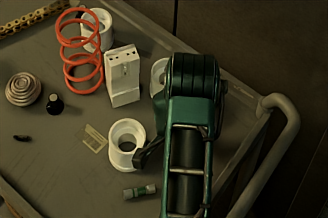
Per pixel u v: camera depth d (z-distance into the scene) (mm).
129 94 877
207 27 1024
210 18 1003
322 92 913
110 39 955
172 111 569
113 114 879
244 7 924
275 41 920
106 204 784
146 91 910
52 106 866
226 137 861
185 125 570
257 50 965
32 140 843
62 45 872
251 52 979
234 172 821
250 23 937
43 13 990
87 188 798
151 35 985
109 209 779
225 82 597
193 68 576
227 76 908
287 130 790
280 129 1051
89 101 893
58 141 844
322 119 952
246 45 977
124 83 857
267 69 976
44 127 859
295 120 801
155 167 824
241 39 977
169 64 584
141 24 990
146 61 950
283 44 911
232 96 911
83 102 891
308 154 1036
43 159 824
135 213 777
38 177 805
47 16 997
